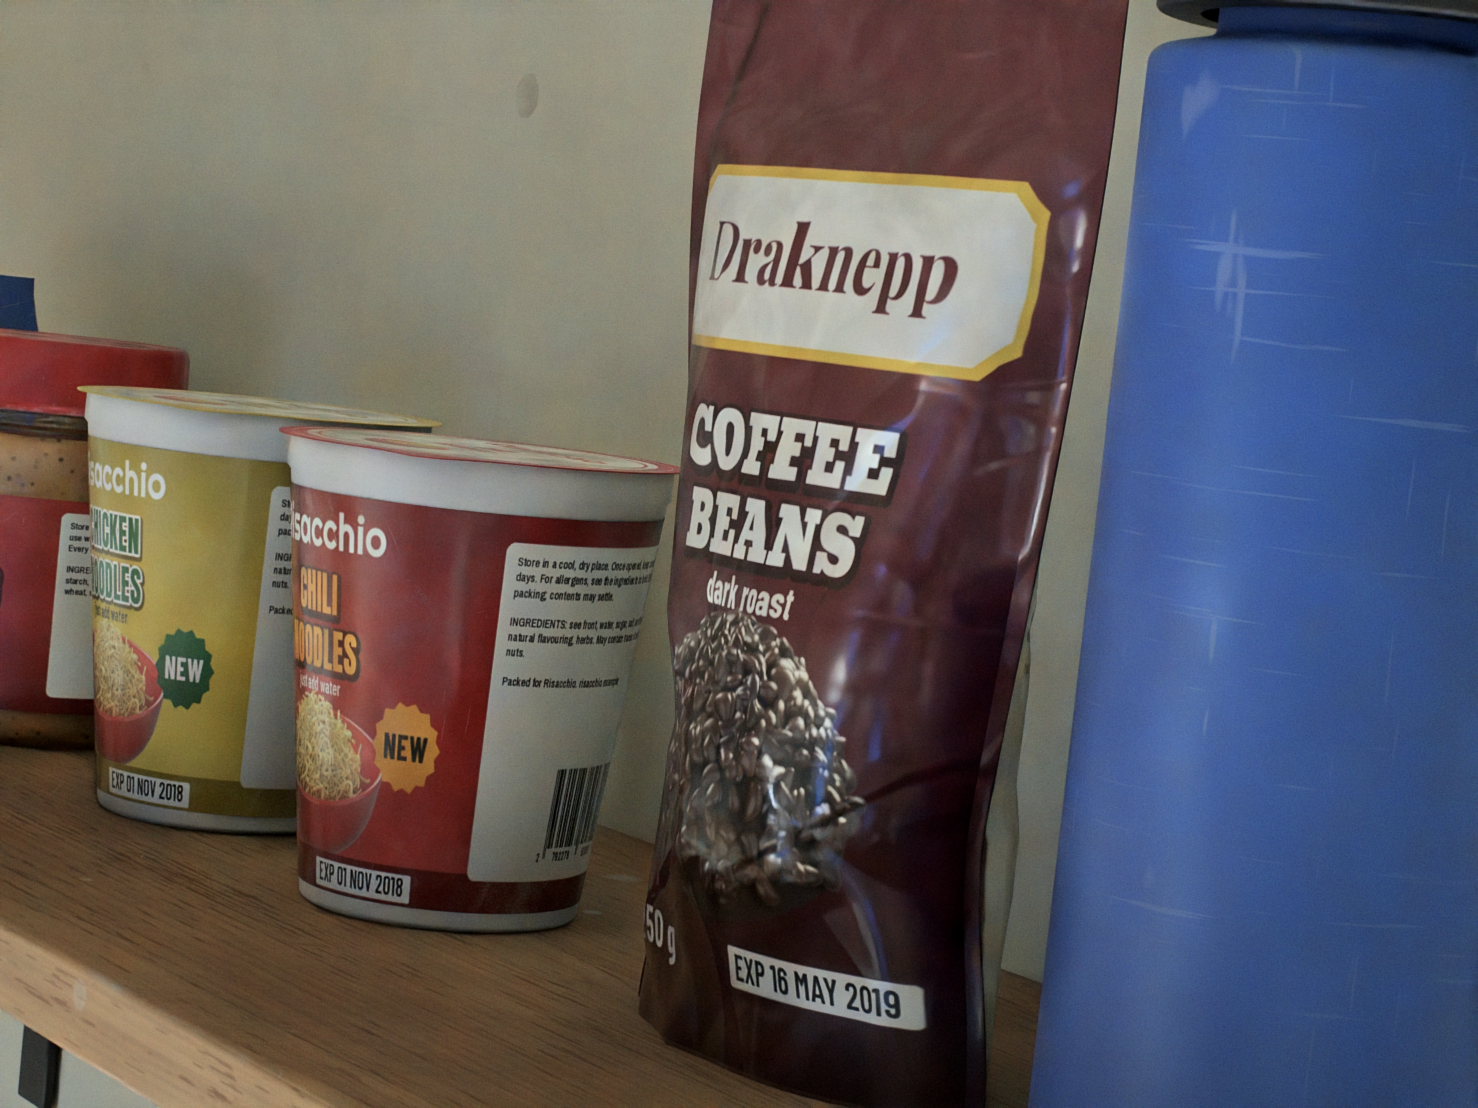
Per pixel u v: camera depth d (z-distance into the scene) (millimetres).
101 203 1242
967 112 635
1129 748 536
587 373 958
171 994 671
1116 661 540
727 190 684
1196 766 527
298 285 1108
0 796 878
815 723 634
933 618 626
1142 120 550
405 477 743
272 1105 616
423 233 1041
